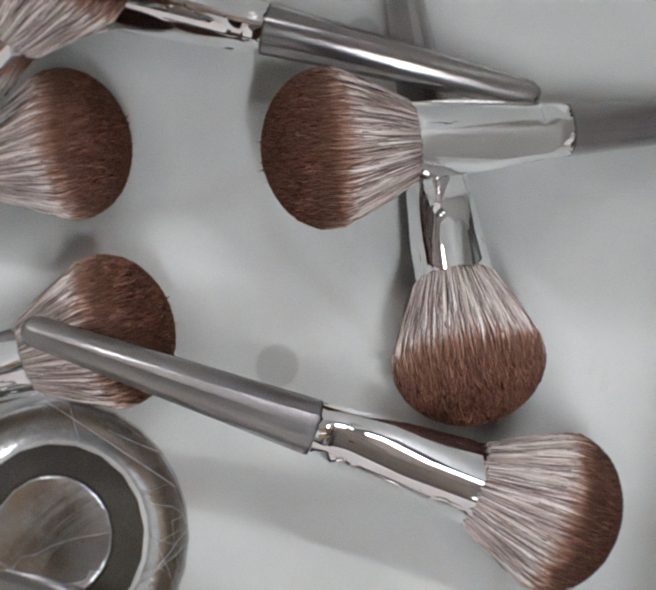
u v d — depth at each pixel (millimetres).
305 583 482
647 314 493
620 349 491
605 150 478
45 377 461
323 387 493
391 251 500
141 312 457
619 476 484
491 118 459
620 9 512
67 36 449
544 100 507
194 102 512
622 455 485
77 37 453
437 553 482
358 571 482
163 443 491
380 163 441
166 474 488
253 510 486
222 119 510
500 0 514
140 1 480
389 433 444
